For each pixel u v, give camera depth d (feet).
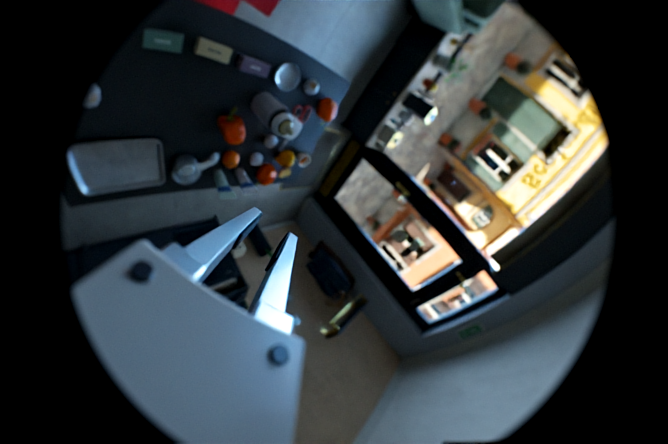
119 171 0.962
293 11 2.389
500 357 3.418
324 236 8.584
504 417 1.846
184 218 4.652
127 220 3.154
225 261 4.740
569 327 2.199
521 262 3.809
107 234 2.838
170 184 1.462
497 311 4.290
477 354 4.244
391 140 5.322
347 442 3.506
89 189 0.797
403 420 3.705
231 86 1.218
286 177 2.721
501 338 3.985
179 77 0.883
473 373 3.689
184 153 1.363
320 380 4.857
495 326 4.331
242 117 1.523
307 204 8.942
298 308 6.482
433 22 3.135
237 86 1.253
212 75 1.043
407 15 3.579
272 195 6.951
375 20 3.378
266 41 1.081
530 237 3.753
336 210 8.396
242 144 1.765
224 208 5.641
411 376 5.626
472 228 4.748
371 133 5.545
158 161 1.203
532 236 3.711
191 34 0.713
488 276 4.775
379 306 7.258
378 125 5.337
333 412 4.174
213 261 0.228
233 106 1.374
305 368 4.954
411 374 5.746
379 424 4.061
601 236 2.165
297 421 3.557
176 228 4.552
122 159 0.930
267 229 8.330
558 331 2.418
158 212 3.802
